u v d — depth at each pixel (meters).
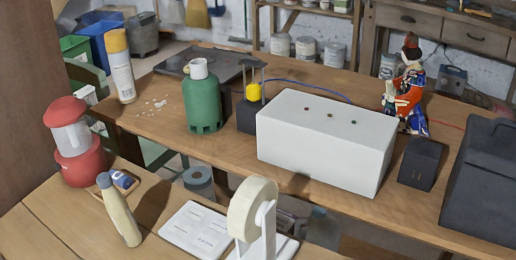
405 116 0.841
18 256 0.622
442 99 0.989
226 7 3.317
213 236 0.682
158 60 3.436
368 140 0.626
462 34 1.820
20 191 0.795
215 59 1.203
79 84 2.916
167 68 1.156
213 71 1.132
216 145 0.813
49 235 0.681
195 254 0.654
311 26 2.999
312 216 1.129
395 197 0.669
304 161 0.702
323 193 0.684
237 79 1.084
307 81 1.067
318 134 0.649
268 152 0.740
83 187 0.807
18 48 0.682
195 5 3.398
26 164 0.798
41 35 0.731
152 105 0.969
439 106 0.954
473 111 0.936
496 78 2.361
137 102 0.986
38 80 0.767
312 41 2.844
